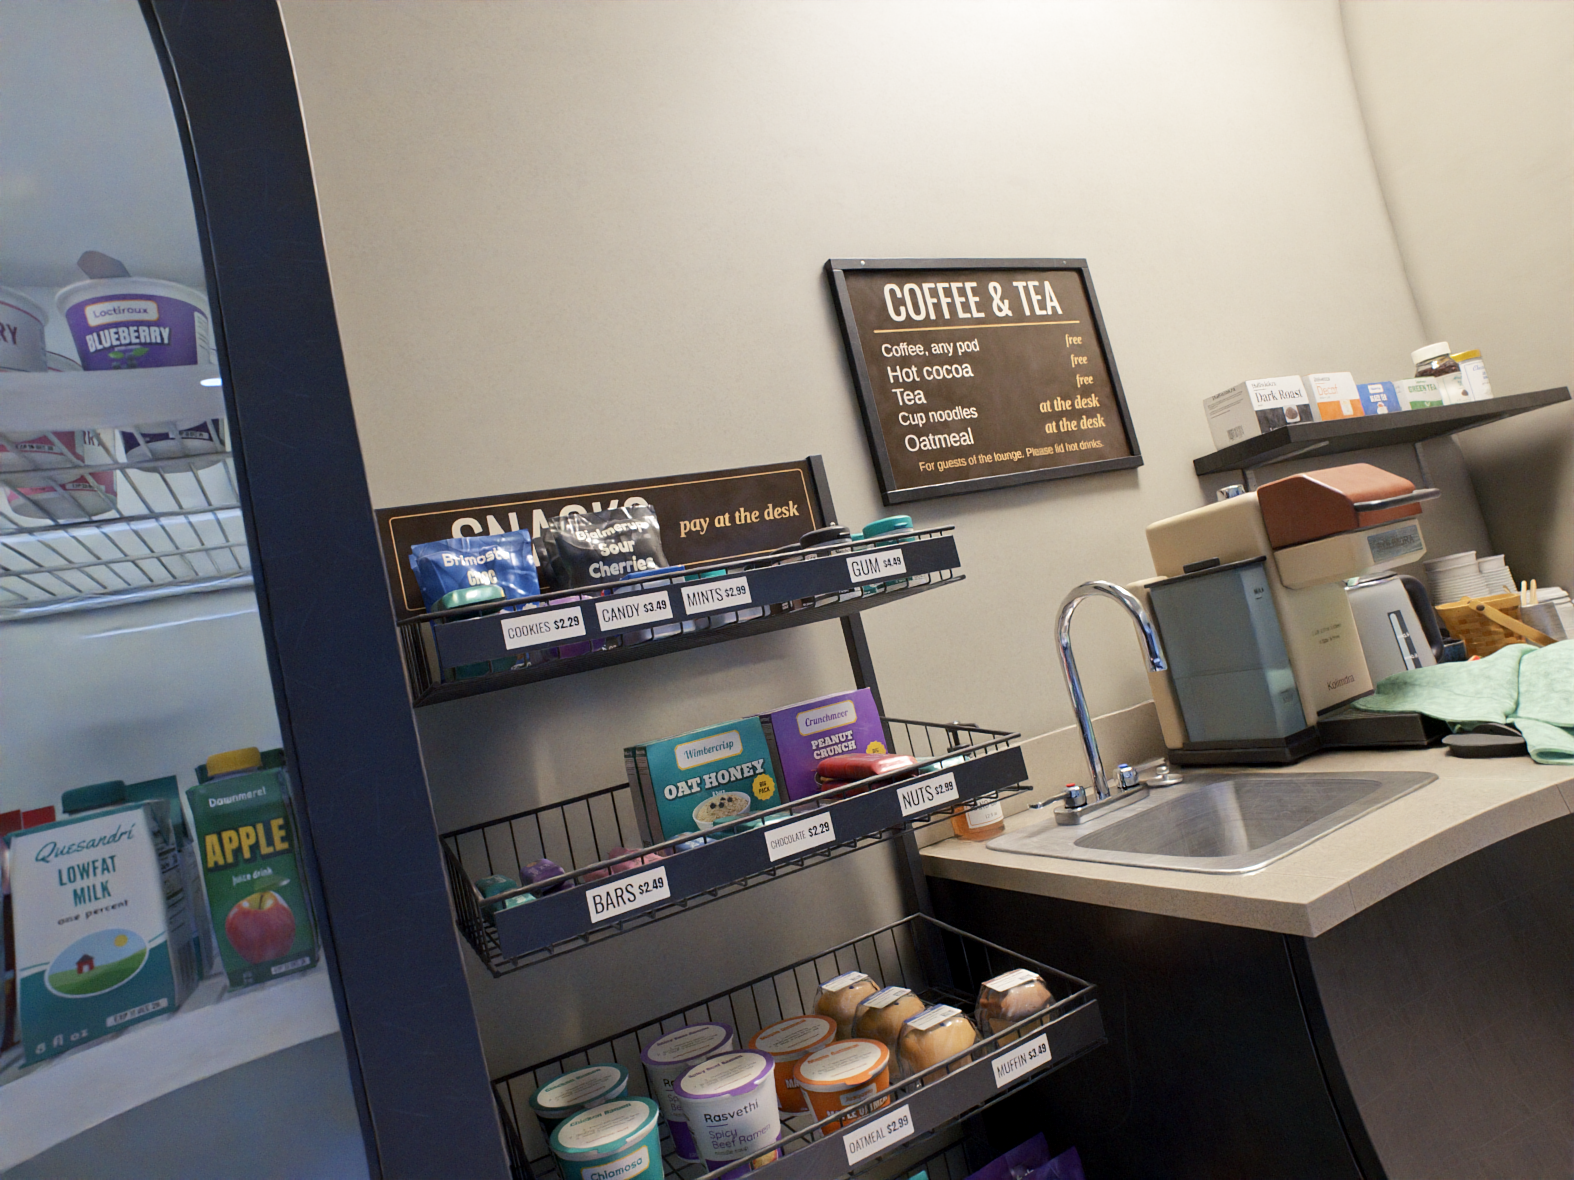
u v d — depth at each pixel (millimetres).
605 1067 906
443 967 398
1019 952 1121
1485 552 2088
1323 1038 767
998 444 1499
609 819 1134
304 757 390
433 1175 381
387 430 1108
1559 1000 881
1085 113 1768
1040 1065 889
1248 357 1839
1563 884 925
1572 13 1955
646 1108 791
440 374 1147
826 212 1450
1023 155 1667
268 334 415
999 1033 884
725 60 1423
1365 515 1189
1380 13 2166
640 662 1187
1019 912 1109
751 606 892
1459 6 2065
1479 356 1974
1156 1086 947
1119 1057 991
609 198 1293
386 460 1102
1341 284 2042
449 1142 386
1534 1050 852
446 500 1122
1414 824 874
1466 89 2053
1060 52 1773
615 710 1162
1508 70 2007
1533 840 925
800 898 1221
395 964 390
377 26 1195
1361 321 2049
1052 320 1603
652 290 1294
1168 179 1839
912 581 1014
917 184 1543
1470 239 2059
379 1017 384
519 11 1287
